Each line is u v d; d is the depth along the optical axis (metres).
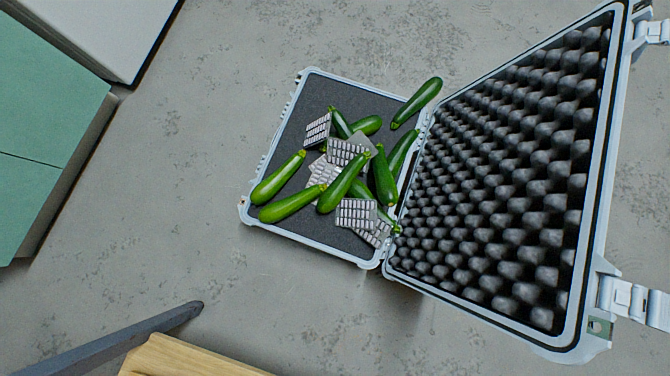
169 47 0.944
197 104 0.894
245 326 0.741
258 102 0.896
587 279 0.261
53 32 0.652
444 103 0.654
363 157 0.591
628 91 0.908
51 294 0.759
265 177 0.679
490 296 0.363
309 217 0.656
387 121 0.714
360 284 0.766
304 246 0.790
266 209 0.611
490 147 0.457
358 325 0.742
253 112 0.888
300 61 0.932
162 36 0.955
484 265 0.379
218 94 0.903
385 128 0.710
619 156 0.855
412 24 0.968
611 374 0.715
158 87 0.908
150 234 0.797
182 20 0.970
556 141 0.344
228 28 0.963
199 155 0.853
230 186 0.831
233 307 0.752
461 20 0.972
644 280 0.770
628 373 0.716
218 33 0.958
